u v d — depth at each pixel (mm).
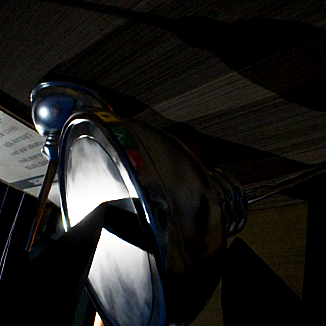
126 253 95
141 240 86
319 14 175
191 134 317
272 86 239
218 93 259
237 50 216
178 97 273
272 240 409
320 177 339
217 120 290
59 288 62
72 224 136
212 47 218
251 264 94
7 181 539
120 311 109
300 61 211
